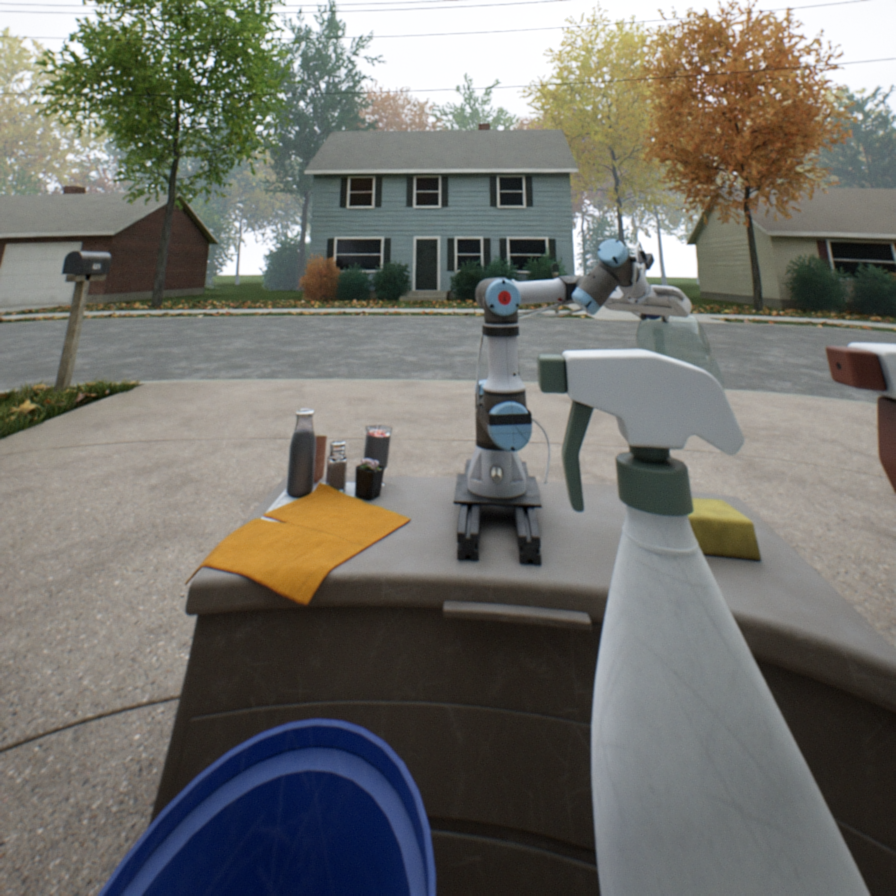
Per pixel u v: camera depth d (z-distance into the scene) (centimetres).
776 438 452.9
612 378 32.8
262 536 128.9
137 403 552.5
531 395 568.6
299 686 114.2
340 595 114.4
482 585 113.3
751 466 385.0
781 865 28.3
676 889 28.3
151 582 248.7
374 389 593.0
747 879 28.2
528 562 119.3
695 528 127.8
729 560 126.8
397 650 114.0
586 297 138.2
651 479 31.3
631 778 29.2
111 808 172.9
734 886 28.2
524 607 111.7
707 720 29.1
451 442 412.1
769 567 126.8
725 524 128.6
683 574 30.5
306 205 3847.3
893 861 108.2
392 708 112.4
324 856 32.9
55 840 171.5
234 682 115.1
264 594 115.4
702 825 28.4
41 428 491.5
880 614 254.5
